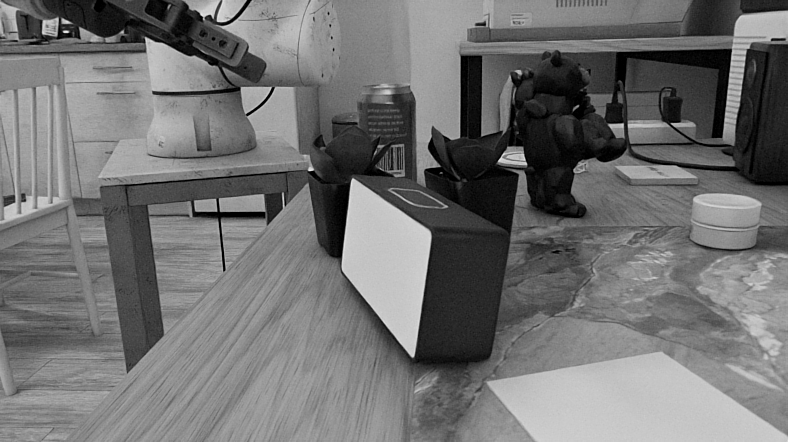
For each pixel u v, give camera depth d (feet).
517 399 1.058
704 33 4.549
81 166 11.520
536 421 0.997
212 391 1.129
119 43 10.780
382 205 1.334
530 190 2.229
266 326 1.378
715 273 1.600
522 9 5.051
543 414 1.015
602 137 2.038
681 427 0.974
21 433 5.318
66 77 11.113
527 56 6.527
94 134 11.346
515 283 1.568
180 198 3.500
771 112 2.397
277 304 1.490
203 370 1.201
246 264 1.760
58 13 1.742
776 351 1.211
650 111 4.104
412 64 6.631
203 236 10.502
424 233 1.121
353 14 12.385
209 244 10.083
